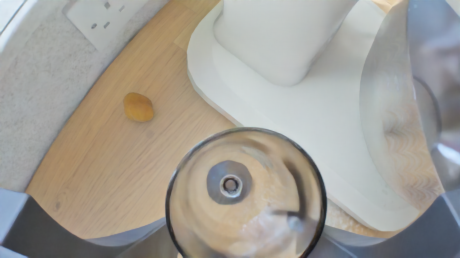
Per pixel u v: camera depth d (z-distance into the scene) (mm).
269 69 266
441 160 247
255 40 241
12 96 192
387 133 163
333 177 268
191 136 305
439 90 262
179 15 327
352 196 267
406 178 156
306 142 271
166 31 323
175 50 319
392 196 265
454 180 225
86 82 298
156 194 294
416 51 256
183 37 322
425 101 273
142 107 285
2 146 209
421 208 159
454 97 252
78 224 283
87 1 200
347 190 267
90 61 279
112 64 314
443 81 257
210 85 280
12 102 196
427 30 236
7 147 218
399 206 264
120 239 81
